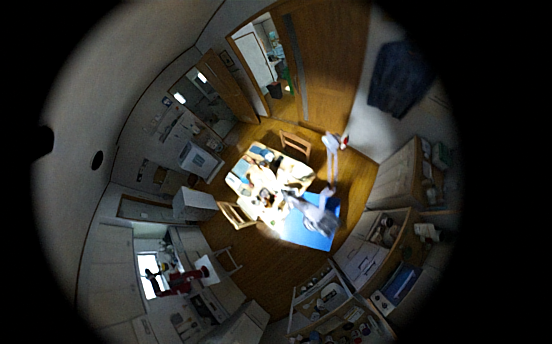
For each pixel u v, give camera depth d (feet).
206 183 8.180
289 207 2.017
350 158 3.891
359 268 1.242
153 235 4.565
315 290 1.976
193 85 8.382
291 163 3.281
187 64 3.584
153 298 1.854
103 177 2.721
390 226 1.165
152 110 4.078
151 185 7.329
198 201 5.818
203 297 2.750
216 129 11.149
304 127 5.818
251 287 4.123
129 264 1.851
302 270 3.455
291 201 1.626
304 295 2.144
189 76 6.951
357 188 3.374
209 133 8.115
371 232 1.684
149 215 6.083
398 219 1.042
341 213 3.520
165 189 7.707
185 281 2.463
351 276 1.281
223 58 3.584
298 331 0.811
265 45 6.653
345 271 1.630
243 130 8.587
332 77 1.932
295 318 2.003
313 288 2.152
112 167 3.884
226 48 2.811
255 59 5.774
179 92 7.912
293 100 7.050
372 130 2.146
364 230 2.085
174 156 7.027
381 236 1.319
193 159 6.379
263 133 7.343
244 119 8.464
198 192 6.517
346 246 2.531
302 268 3.499
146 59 1.165
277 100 7.966
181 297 2.481
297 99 4.169
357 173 3.526
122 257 1.790
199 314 2.285
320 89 2.758
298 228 2.877
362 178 3.319
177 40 1.446
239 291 4.136
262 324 2.103
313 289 2.005
